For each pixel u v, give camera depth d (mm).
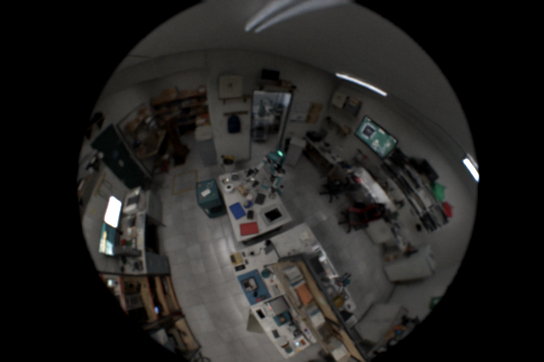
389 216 2113
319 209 2994
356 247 2448
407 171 1655
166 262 1401
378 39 188
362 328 938
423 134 1212
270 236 2361
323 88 2570
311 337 739
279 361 664
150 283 847
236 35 567
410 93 538
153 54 450
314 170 3920
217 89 1690
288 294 936
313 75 2160
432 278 837
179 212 2199
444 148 868
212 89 1642
